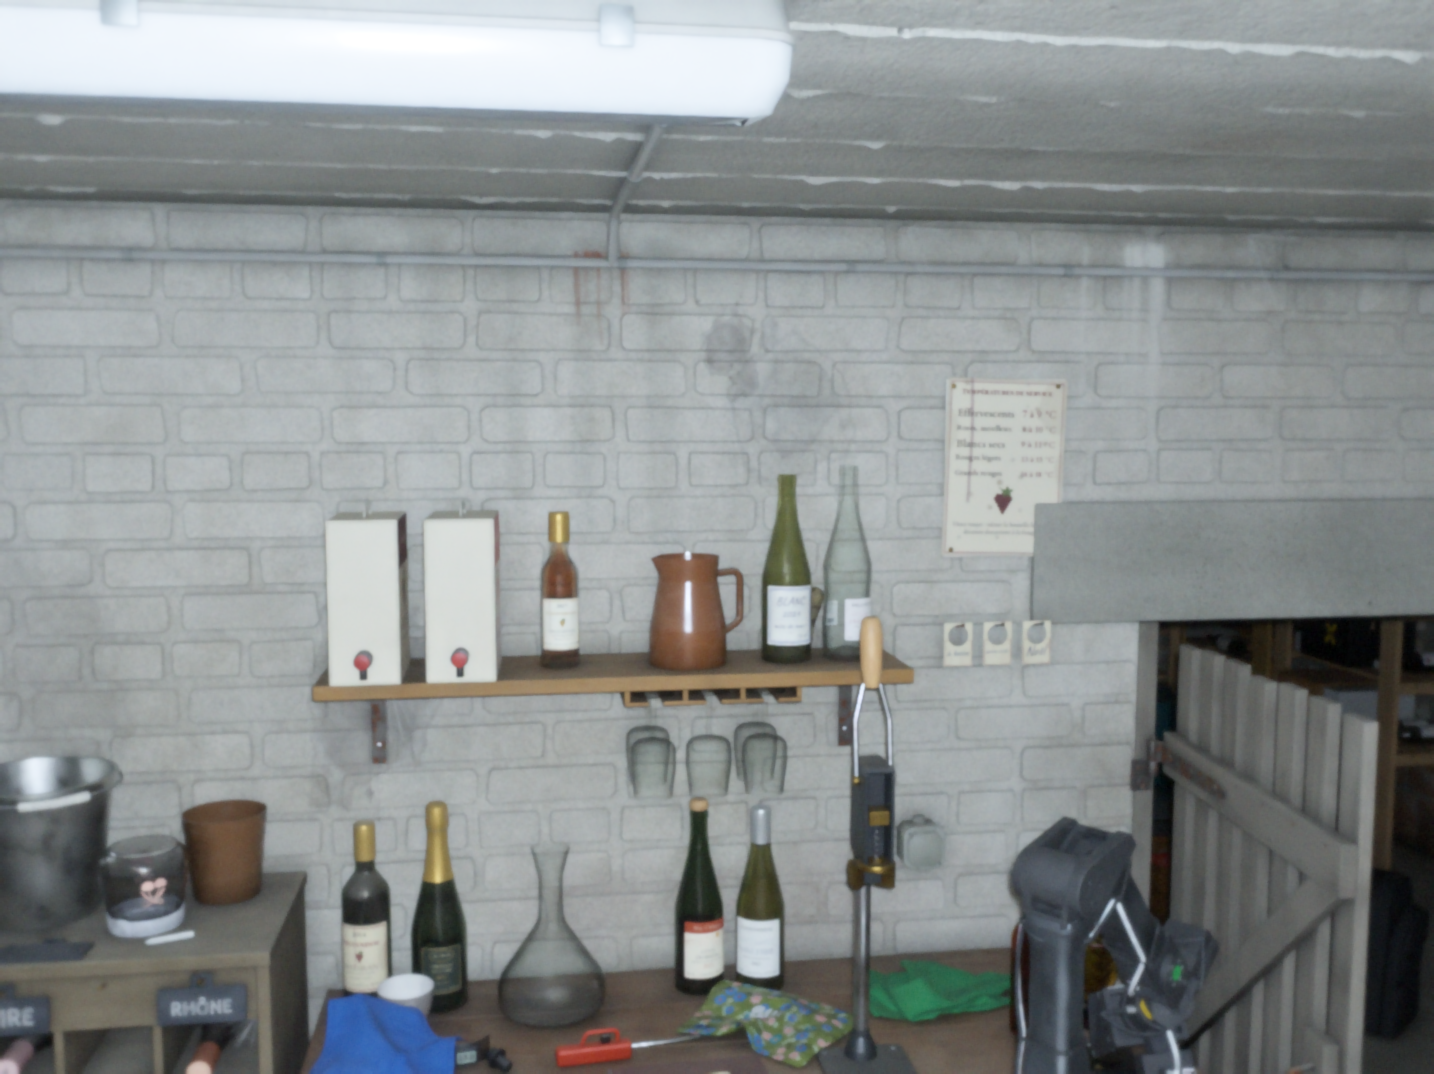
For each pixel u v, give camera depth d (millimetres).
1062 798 2328
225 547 2080
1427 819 5511
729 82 952
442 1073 1868
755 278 2160
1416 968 3956
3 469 2018
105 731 2080
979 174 1766
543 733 2181
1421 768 5546
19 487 2024
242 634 2097
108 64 891
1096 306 2253
